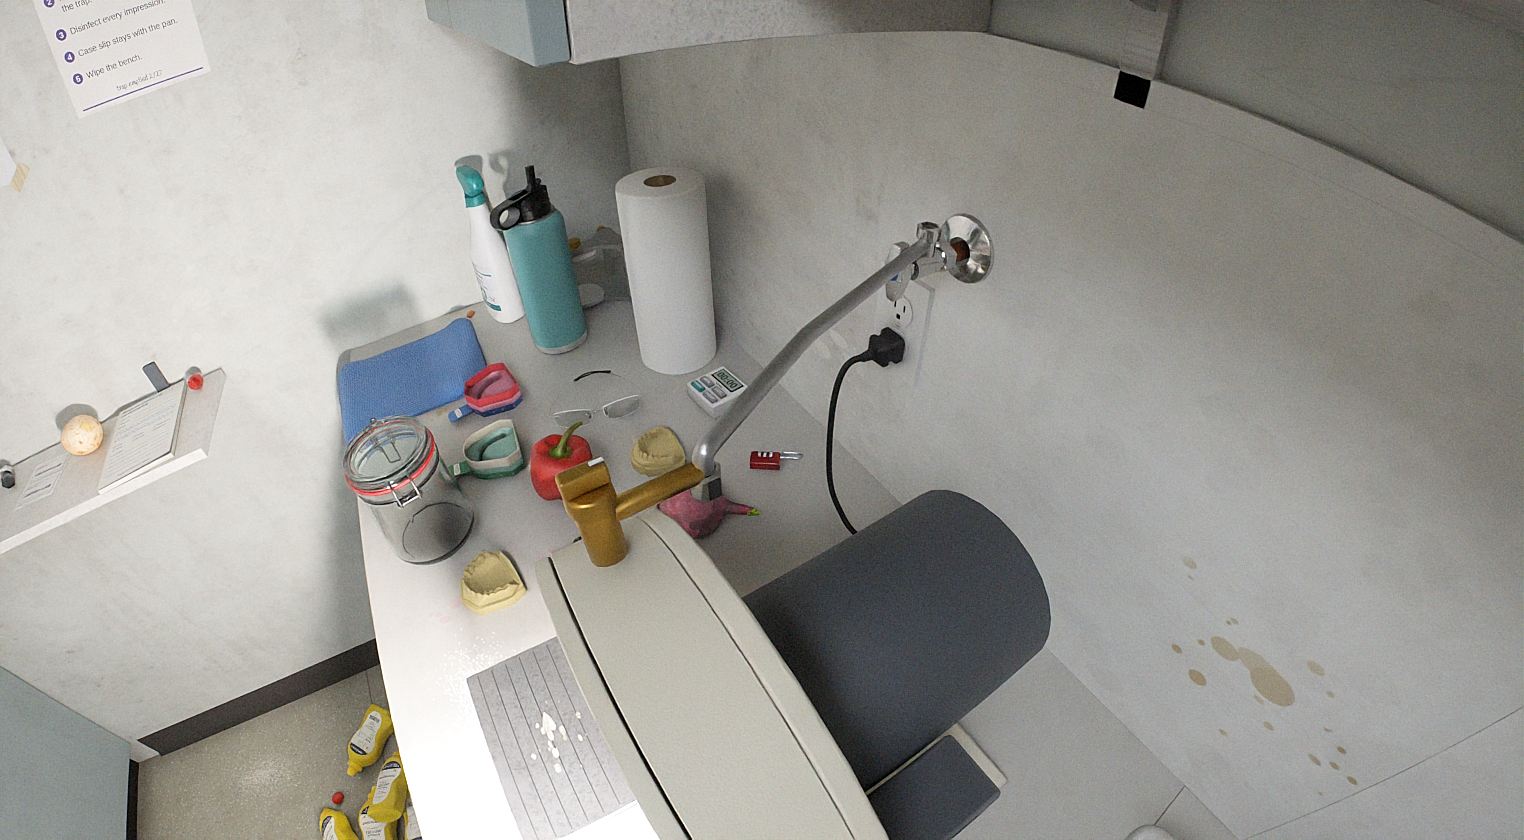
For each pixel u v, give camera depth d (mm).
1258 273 274
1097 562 459
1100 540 449
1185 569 381
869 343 579
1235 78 251
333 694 1289
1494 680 191
